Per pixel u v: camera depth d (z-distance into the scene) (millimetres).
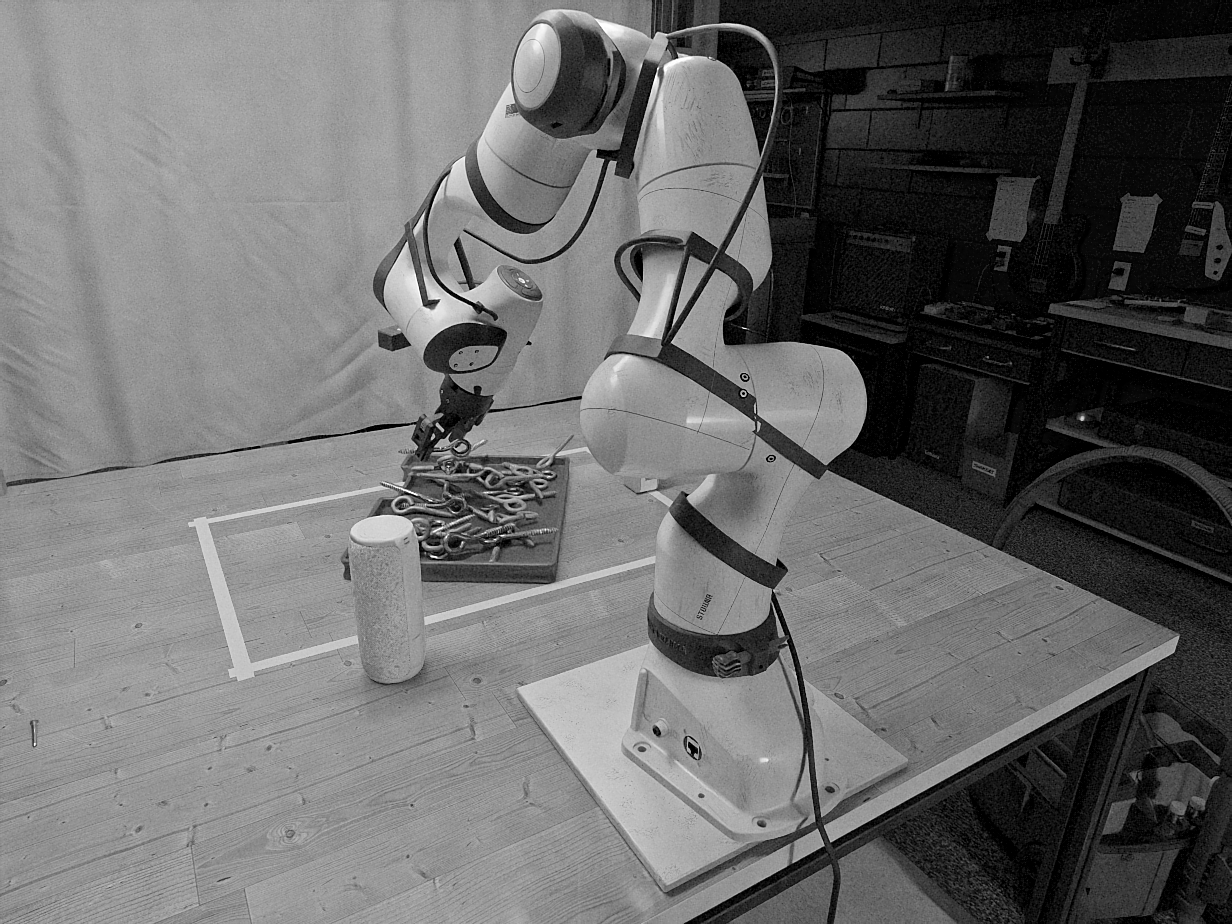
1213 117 3015
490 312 1003
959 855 1772
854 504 1356
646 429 626
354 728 816
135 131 1289
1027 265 3615
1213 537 2798
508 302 1026
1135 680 1014
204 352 1438
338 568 1115
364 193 1504
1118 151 3322
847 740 801
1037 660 953
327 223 1474
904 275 3854
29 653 919
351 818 709
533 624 998
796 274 4912
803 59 4734
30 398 1326
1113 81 3294
